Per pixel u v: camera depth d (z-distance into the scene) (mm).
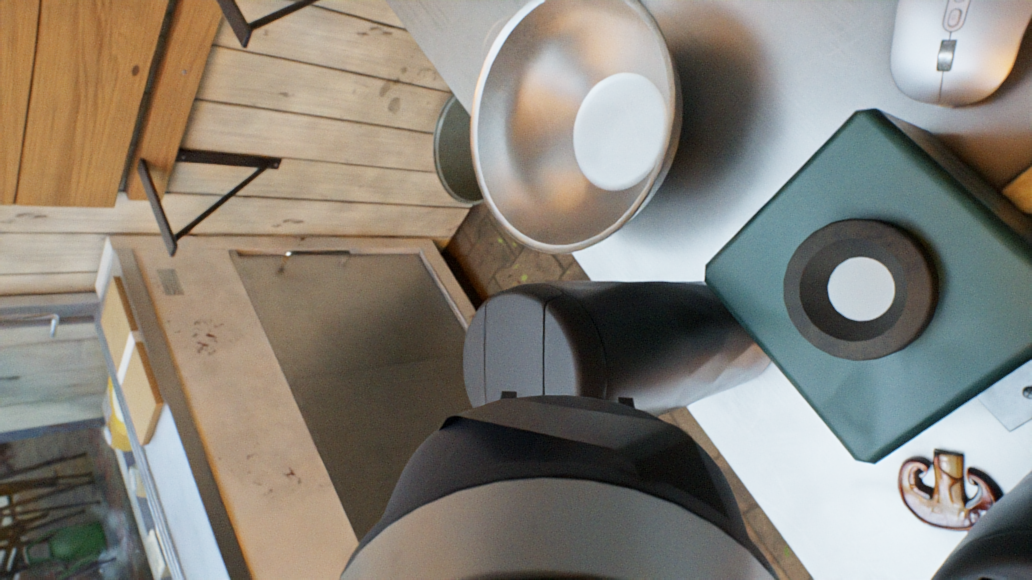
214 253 1448
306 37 1226
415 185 1694
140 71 1057
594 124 498
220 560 1041
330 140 1442
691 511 100
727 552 95
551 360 287
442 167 1548
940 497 352
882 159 284
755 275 326
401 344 1576
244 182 1315
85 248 1336
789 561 1336
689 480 105
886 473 377
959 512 347
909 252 269
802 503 411
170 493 1178
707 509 102
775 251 318
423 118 1529
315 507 1179
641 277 481
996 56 314
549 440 132
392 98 1439
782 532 421
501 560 84
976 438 346
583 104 503
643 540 88
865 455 296
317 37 1238
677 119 394
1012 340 256
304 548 1120
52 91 1010
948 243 269
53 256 1311
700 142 444
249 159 1366
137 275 1304
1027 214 326
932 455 360
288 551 1103
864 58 372
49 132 1056
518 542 86
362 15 1251
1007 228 259
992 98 333
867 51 371
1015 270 254
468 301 1788
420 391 1488
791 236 313
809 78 394
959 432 351
